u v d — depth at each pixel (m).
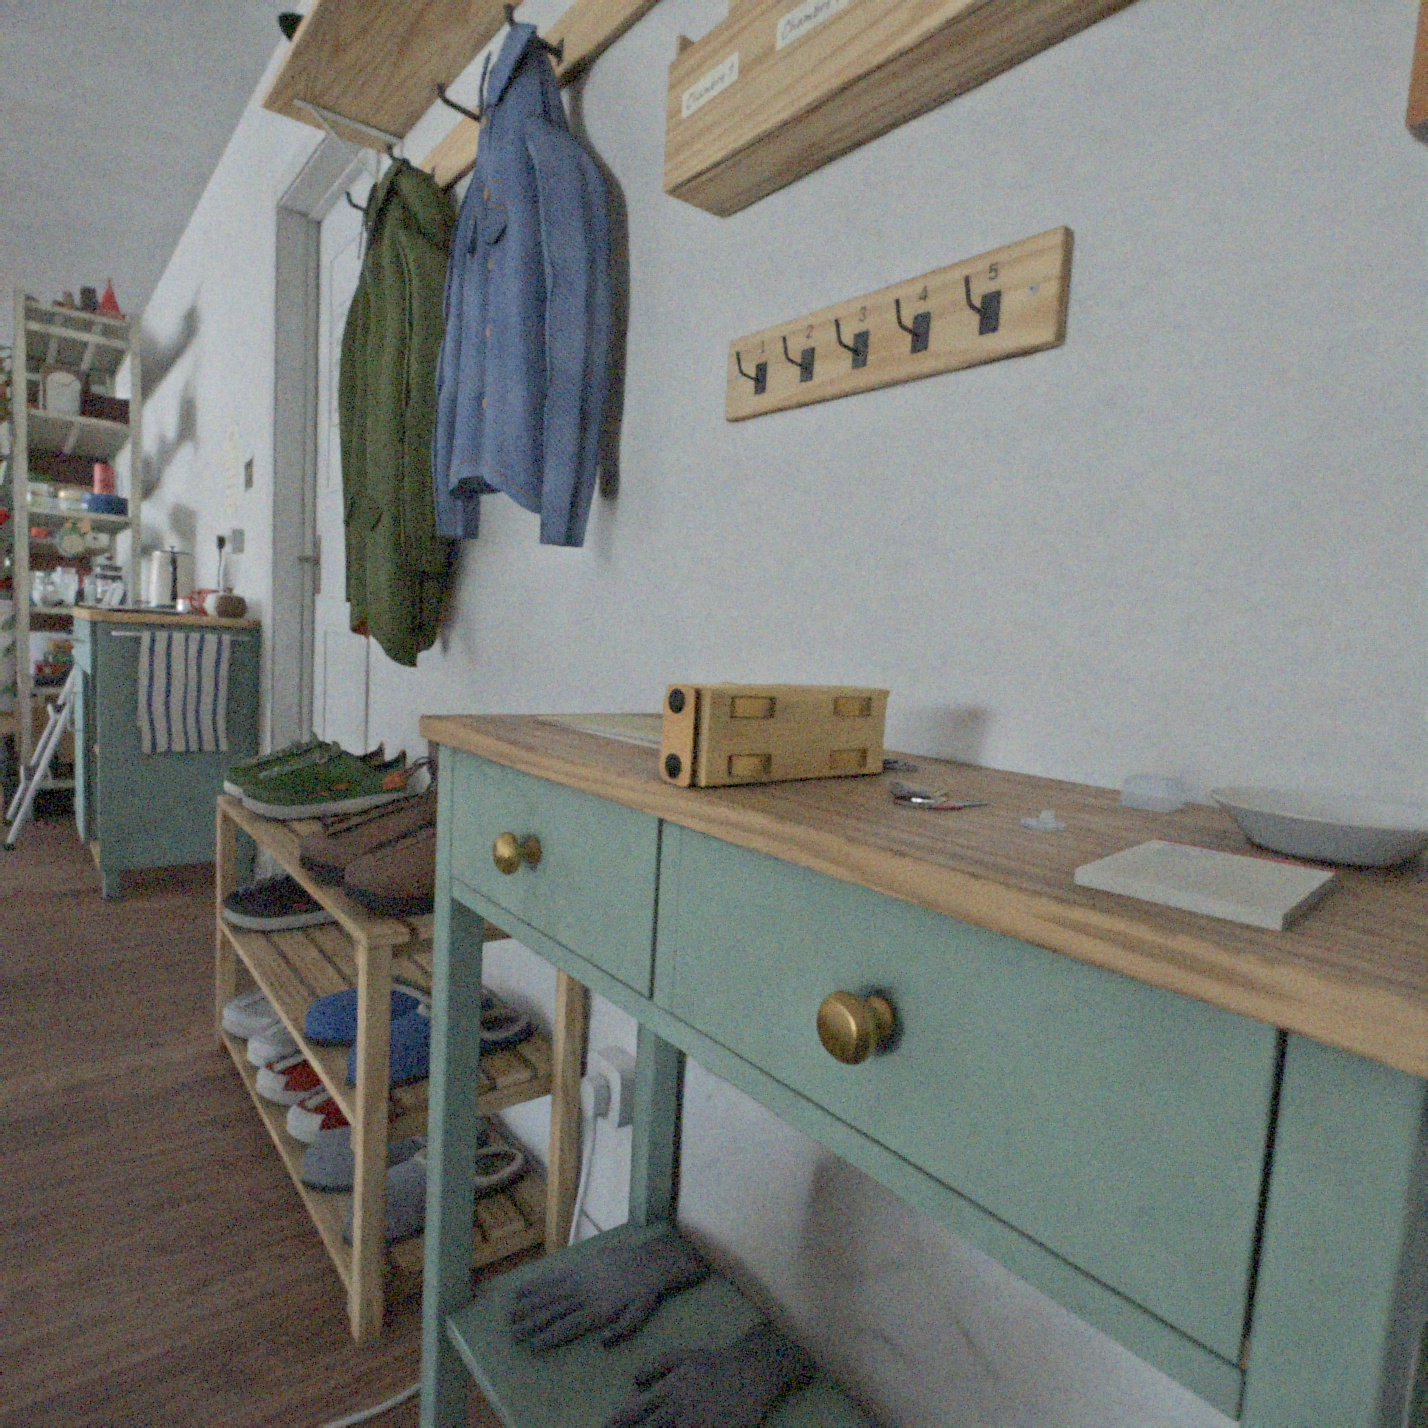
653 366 1.118
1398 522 0.524
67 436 3.957
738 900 0.523
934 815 0.508
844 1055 0.416
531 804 0.728
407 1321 1.146
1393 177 0.523
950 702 0.774
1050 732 0.700
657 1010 0.594
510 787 0.758
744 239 0.978
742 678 0.992
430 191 1.522
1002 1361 0.743
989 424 0.740
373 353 1.556
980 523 0.748
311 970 1.547
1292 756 0.569
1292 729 0.569
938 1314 0.794
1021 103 0.712
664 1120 1.069
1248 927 0.325
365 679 2.002
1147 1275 0.337
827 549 0.887
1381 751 0.532
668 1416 0.792
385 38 1.479
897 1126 0.432
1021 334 0.697
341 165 2.320
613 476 1.194
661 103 1.096
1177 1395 0.631
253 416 2.882
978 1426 0.762
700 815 0.526
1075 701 0.684
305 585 2.726
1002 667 0.733
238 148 3.001
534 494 1.182
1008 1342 0.738
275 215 2.583
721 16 1.004
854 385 0.834
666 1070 1.062
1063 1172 0.364
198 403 3.675
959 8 0.658
